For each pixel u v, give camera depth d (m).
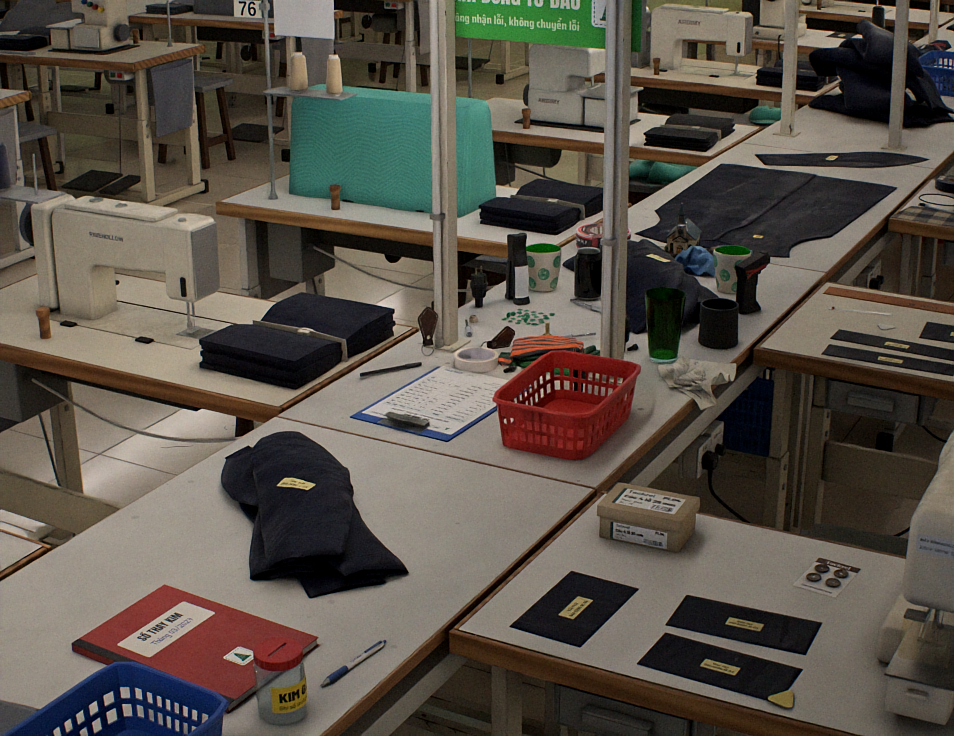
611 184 3.058
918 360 3.309
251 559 2.470
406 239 4.288
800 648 2.219
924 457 4.631
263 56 10.821
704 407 3.121
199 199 7.516
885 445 4.630
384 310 3.443
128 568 2.466
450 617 2.324
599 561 2.486
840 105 5.732
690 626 2.286
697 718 2.117
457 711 3.117
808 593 2.375
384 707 2.202
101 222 3.481
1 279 6.370
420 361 3.328
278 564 2.405
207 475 2.797
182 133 7.483
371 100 4.449
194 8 8.370
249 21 8.042
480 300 3.650
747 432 4.629
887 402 3.262
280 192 4.671
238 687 2.115
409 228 4.429
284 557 2.396
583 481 2.766
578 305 3.665
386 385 3.201
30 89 10.171
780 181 4.741
